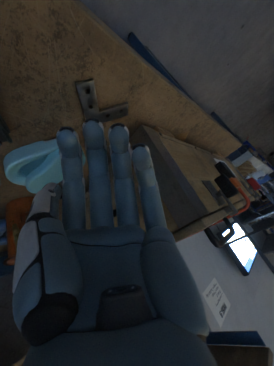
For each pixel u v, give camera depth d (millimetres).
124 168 124
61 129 102
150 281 70
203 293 885
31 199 307
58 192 136
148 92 223
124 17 866
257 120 2788
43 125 198
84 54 155
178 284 66
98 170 129
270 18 1255
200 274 961
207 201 229
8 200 293
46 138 216
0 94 154
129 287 63
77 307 61
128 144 112
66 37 140
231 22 1144
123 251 93
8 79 147
